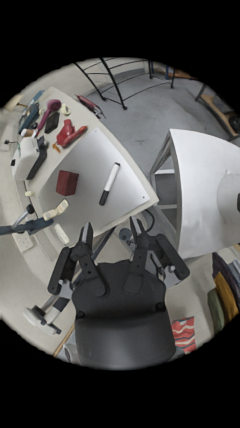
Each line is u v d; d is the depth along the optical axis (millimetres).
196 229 238
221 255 743
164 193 1076
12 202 334
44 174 362
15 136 335
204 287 607
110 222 338
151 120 837
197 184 207
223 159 149
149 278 68
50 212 333
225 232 203
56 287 61
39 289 268
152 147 960
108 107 879
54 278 69
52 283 64
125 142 1017
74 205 338
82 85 509
